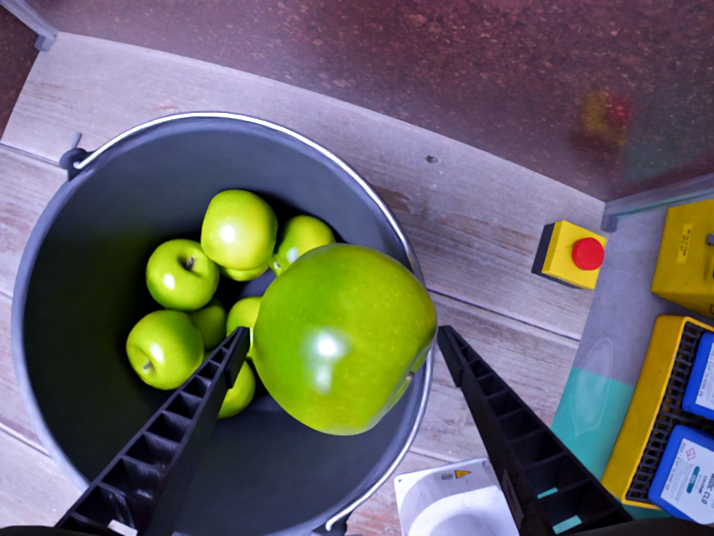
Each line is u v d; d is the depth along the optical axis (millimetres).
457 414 520
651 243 1400
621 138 363
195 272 405
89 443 276
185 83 523
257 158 309
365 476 255
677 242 1303
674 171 371
